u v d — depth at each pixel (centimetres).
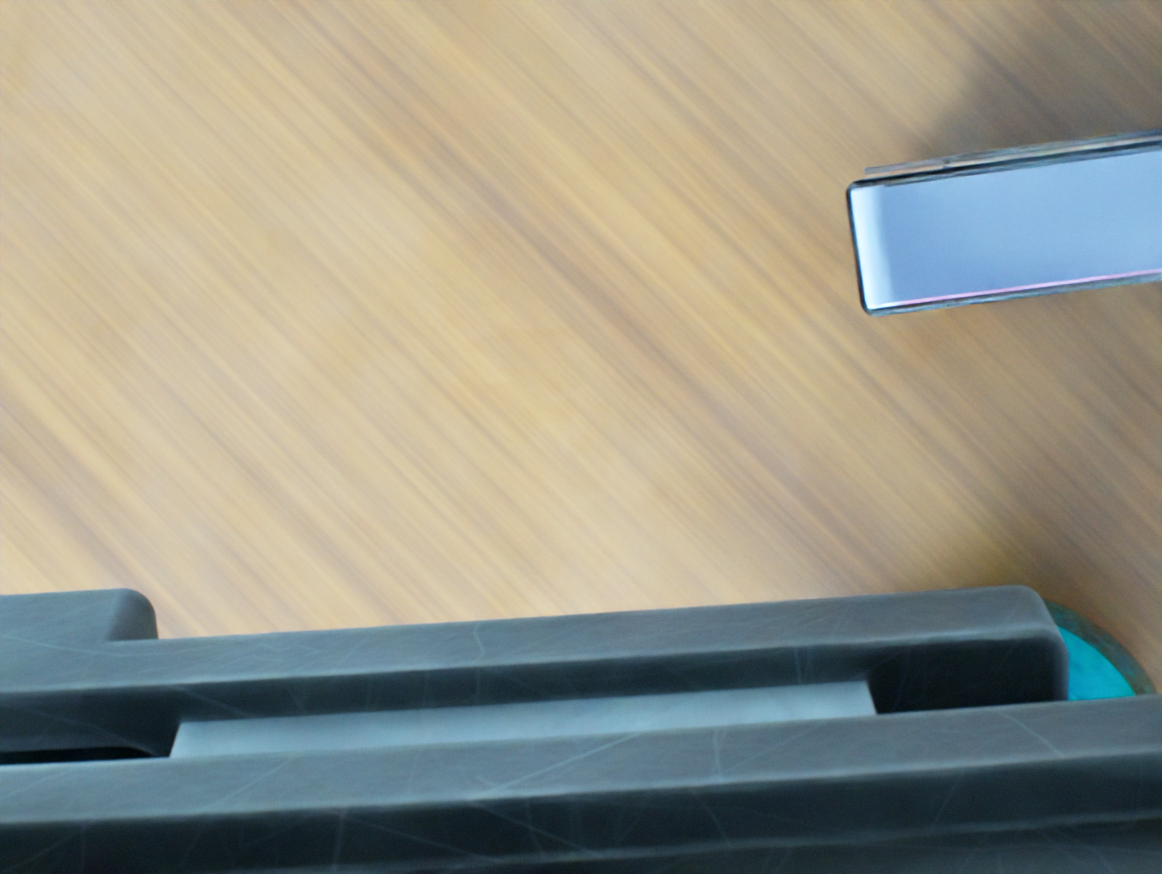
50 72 44.9
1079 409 41.7
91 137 44.9
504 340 43.7
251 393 44.9
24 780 12.5
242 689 13.7
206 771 12.5
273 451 45.0
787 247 42.4
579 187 43.1
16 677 13.9
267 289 44.6
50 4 44.7
